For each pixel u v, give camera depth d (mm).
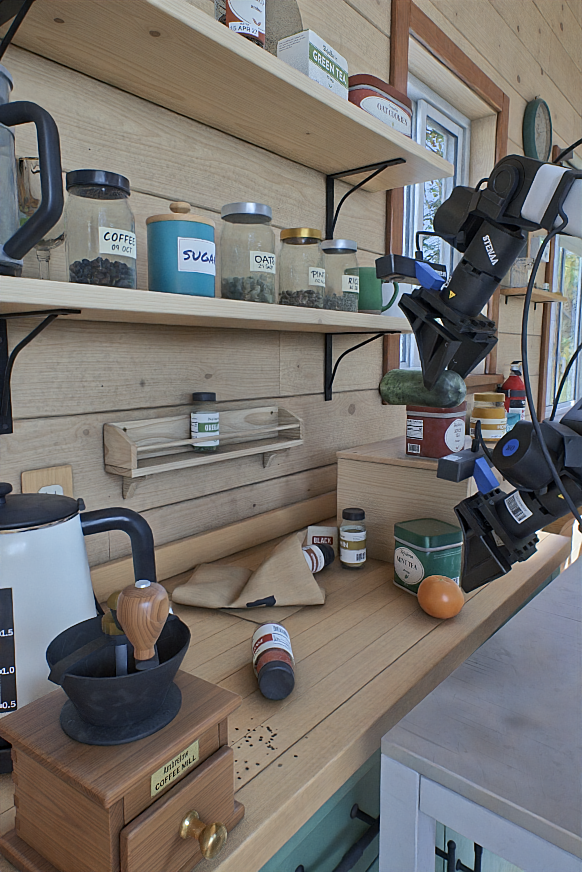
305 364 1238
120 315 723
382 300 1155
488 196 659
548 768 503
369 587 928
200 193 979
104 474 877
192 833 401
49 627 541
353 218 1334
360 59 1305
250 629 786
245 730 576
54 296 578
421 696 673
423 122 1750
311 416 1269
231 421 1059
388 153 1107
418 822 526
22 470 779
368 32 1320
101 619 475
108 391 871
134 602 326
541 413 2527
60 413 814
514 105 2039
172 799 397
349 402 1382
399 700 631
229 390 1068
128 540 920
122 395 890
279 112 921
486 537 737
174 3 661
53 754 390
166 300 684
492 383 1985
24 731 413
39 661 535
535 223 687
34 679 532
